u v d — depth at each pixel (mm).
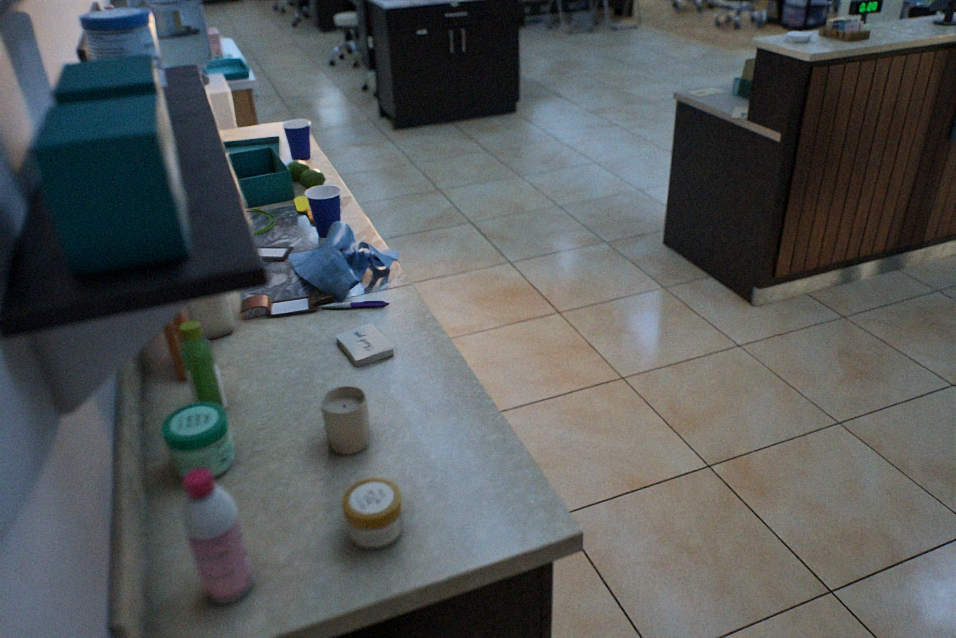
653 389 2805
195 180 955
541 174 4766
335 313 1572
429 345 1455
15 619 563
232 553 922
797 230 3136
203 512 882
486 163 4974
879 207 3253
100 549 867
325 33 9117
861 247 3331
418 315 1554
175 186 763
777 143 2941
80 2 1981
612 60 7391
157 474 1167
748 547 2151
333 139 5526
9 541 588
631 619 1961
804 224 3132
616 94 6320
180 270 739
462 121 5803
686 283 3490
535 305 3364
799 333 3097
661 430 2603
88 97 852
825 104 2873
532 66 7283
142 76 889
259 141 2552
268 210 2059
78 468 853
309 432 1242
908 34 2886
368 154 5210
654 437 2573
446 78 5548
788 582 2043
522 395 2801
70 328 784
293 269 1750
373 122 5865
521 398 2785
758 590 2024
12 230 806
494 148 5229
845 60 2825
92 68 936
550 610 1114
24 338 758
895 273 3506
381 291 1647
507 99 5804
